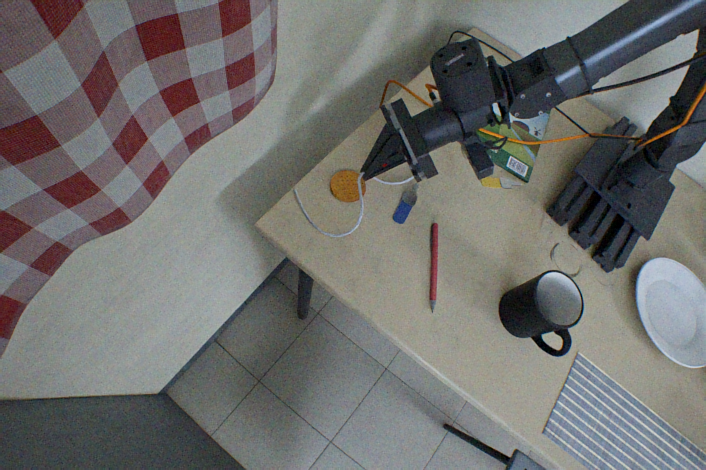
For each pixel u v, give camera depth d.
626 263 0.580
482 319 0.503
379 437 1.064
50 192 0.212
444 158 0.618
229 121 0.343
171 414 0.903
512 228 0.576
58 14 0.146
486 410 0.450
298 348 1.153
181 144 0.309
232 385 1.075
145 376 0.805
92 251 0.402
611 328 0.522
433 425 1.097
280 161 0.697
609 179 0.583
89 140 0.207
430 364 0.467
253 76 0.310
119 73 0.212
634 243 0.550
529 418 0.449
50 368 0.462
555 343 0.500
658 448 0.446
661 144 0.494
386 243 0.535
